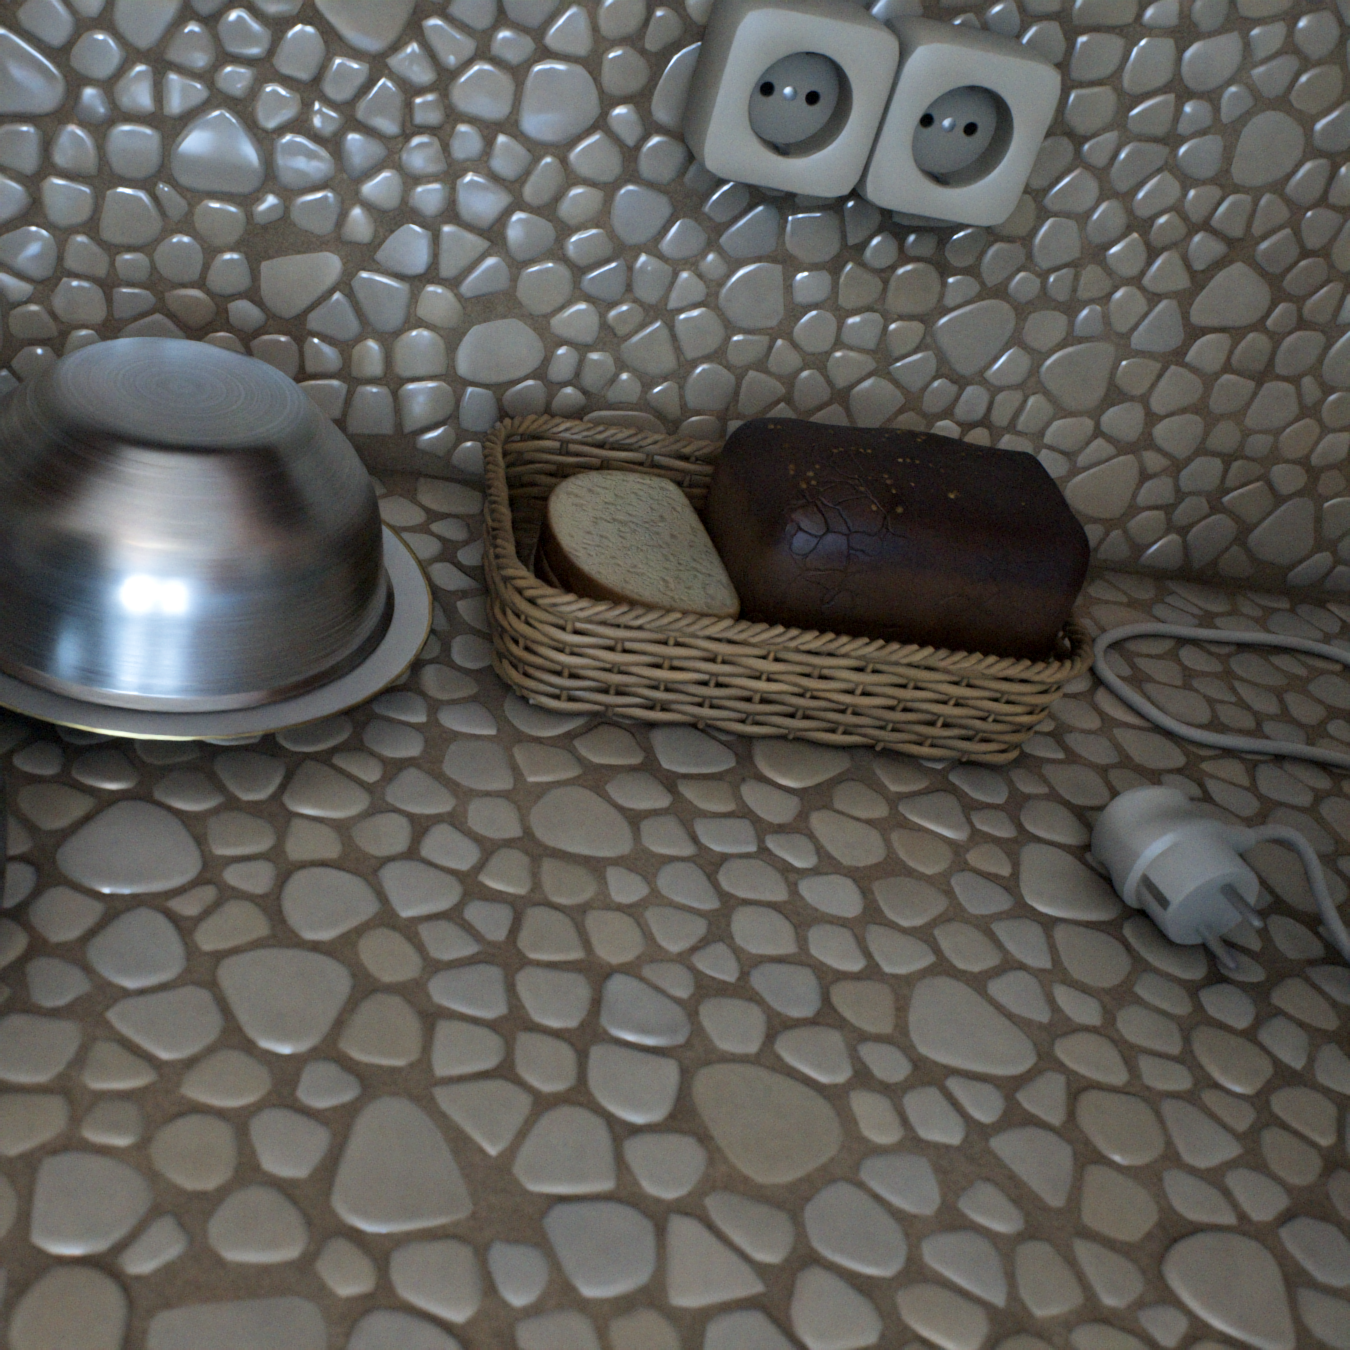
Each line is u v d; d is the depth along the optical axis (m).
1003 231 0.693
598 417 0.723
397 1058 0.442
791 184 0.628
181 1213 0.388
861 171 0.630
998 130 0.639
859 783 0.598
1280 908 0.592
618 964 0.493
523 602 0.568
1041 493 0.623
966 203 0.641
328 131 0.637
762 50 0.597
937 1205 0.441
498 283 0.682
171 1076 0.422
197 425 0.521
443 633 0.625
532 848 0.529
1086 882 0.577
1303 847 0.591
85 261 0.656
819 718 0.602
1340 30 0.659
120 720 0.507
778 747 0.606
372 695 0.543
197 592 0.506
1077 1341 0.412
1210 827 0.553
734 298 0.697
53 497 0.504
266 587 0.516
